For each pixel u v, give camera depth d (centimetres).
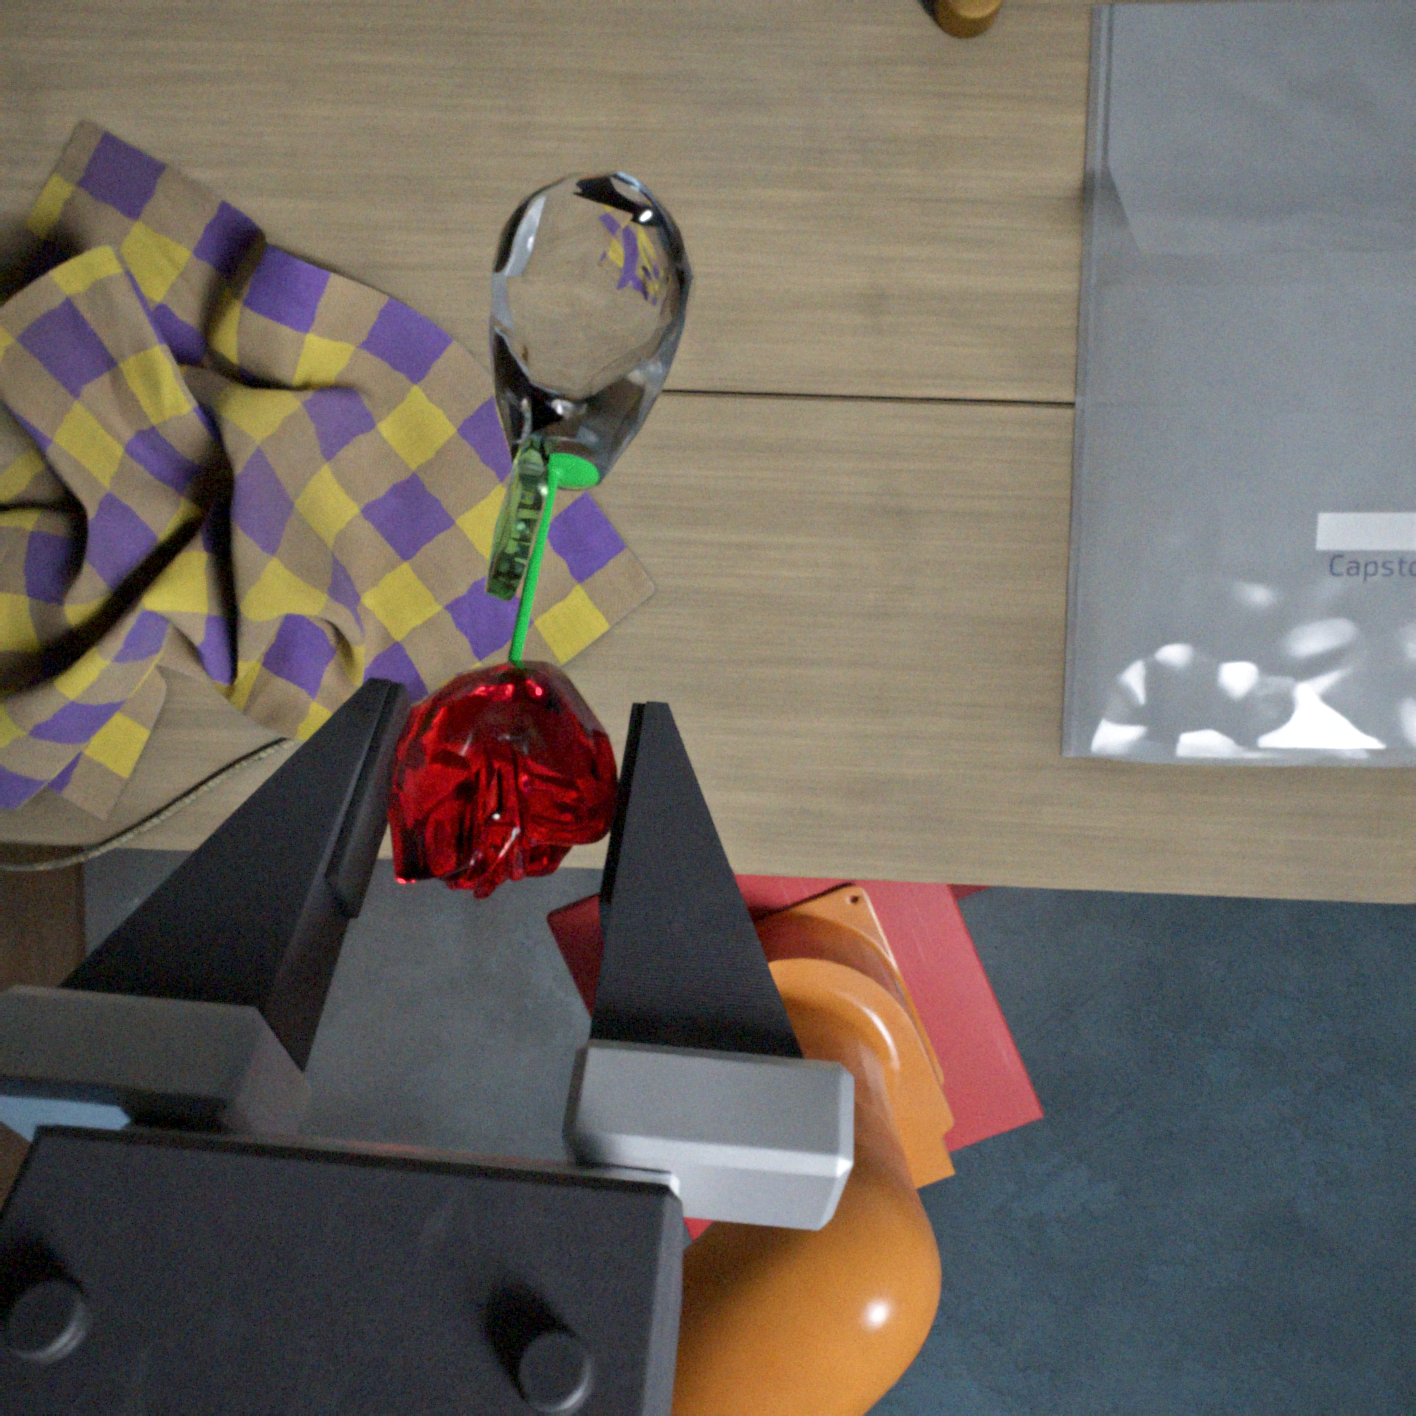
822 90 47.4
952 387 48.8
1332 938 138.7
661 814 14.7
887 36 47.1
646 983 13.1
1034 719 50.4
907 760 50.8
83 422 46.0
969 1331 146.5
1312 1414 146.5
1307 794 50.5
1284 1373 145.9
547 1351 9.5
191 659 51.0
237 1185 10.4
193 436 46.4
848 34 47.1
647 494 49.7
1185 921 139.0
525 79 47.7
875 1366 37.8
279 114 48.2
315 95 48.0
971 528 49.5
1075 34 46.9
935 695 50.4
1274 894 51.1
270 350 46.5
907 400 49.0
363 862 15.0
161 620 47.8
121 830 52.3
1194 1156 142.7
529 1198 10.4
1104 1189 143.6
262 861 14.0
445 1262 10.0
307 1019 14.0
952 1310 146.2
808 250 48.2
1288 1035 140.4
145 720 51.2
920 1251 39.2
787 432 49.2
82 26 48.0
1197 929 139.1
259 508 44.5
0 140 48.7
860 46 47.2
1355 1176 142.4
